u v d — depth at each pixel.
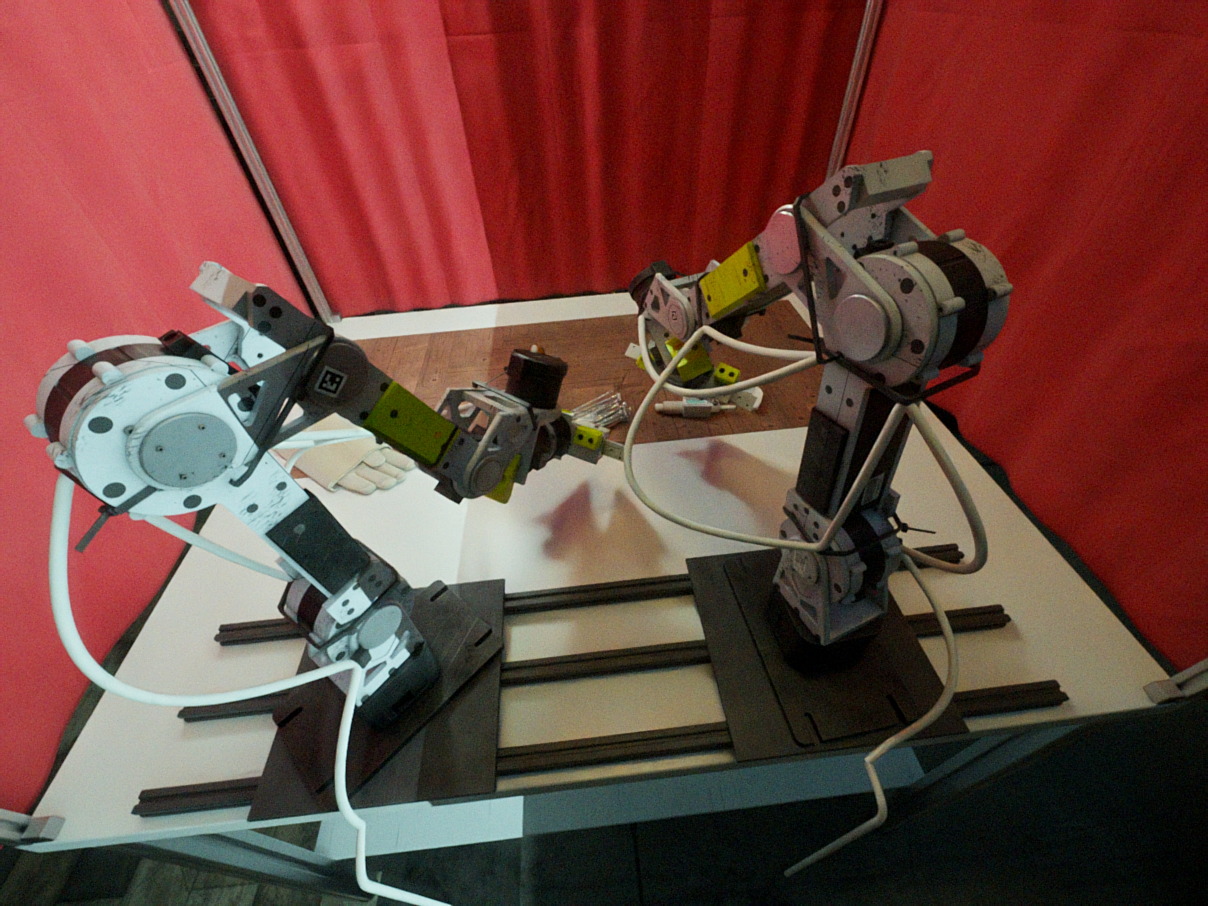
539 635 0.594
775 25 0.895
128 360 0.246
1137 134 0.519
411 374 1.001
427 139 0.962
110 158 0.656
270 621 0.601
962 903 0.984
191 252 0.795
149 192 0.721
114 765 0.513
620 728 0.517
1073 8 0.567
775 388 0.911
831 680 0.506
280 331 0.278
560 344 1.054
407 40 0.860
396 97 0.924
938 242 0.297
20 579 0.515
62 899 1.054
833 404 0.363
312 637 0.398
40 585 0.533
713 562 0.624
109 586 0.602
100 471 0.236
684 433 0.835
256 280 0.943
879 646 0.528
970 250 0.290
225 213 0.870
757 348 0.397
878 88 0.921
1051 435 0.651
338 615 0.384
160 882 1.068
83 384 0.234
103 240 0.647
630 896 1.018
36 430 0.244
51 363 0.566
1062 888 0.991
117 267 0.662
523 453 0.523
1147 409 0.532
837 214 0.308
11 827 0.454
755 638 0.541
